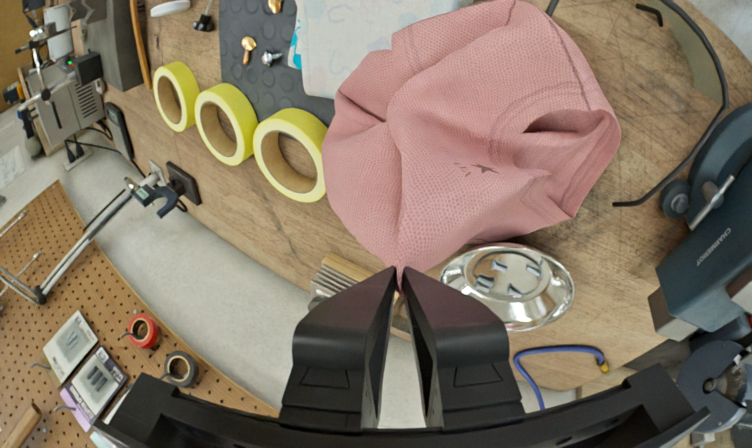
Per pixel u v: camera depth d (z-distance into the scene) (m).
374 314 0.077
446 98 0.192
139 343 0.283
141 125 0.444
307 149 0.269
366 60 0.198
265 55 0.238
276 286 0.514
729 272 0.119
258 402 0.327
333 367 0.062
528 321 0.303
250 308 0.462
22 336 0.151
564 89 0.150
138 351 0.294
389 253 0.140
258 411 0.316
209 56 0.283
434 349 0.065
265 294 0.493
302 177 0.336
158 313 0.377
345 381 0.058
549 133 0.189
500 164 0.198
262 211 0.419
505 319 0.319
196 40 0.275
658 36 0.136
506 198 0.160
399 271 0.128
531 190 0.192
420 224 0.136
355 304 0.084
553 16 0.164
